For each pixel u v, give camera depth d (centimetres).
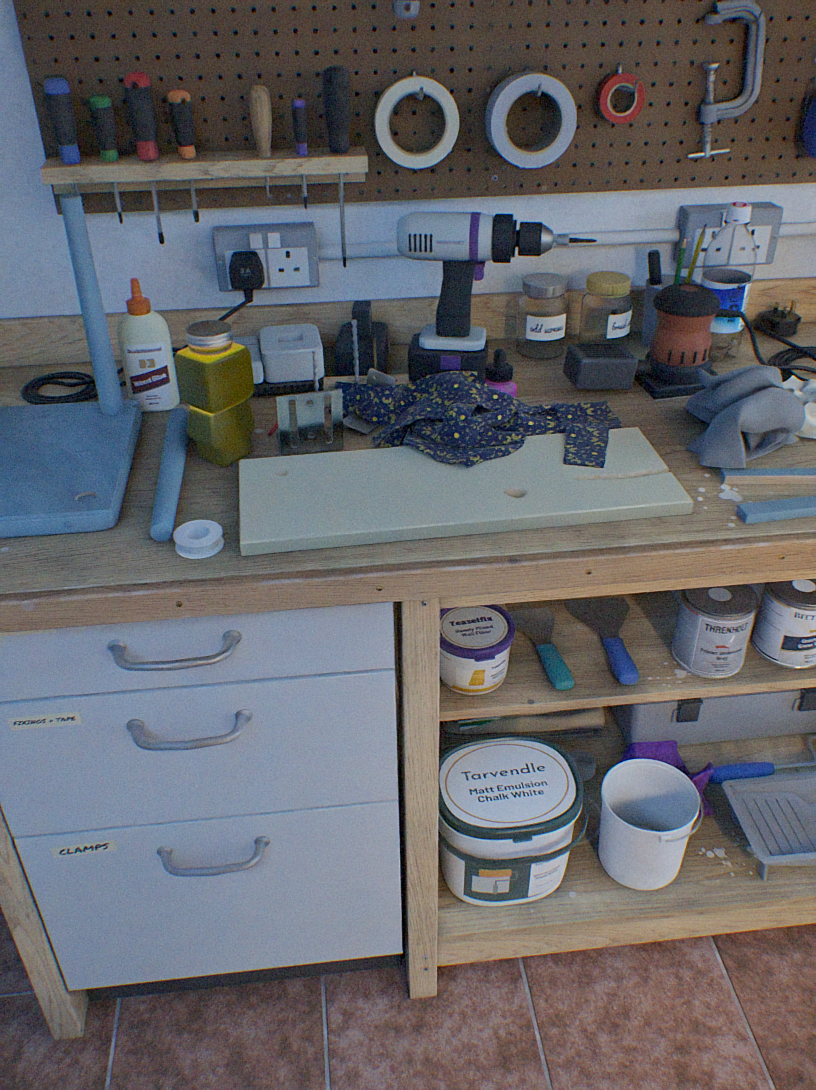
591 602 158.4
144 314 125.4
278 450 123.3
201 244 141.0
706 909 151.9
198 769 121.5
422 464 116.3
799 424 116.2
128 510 111.8
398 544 105.5
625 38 129.9
